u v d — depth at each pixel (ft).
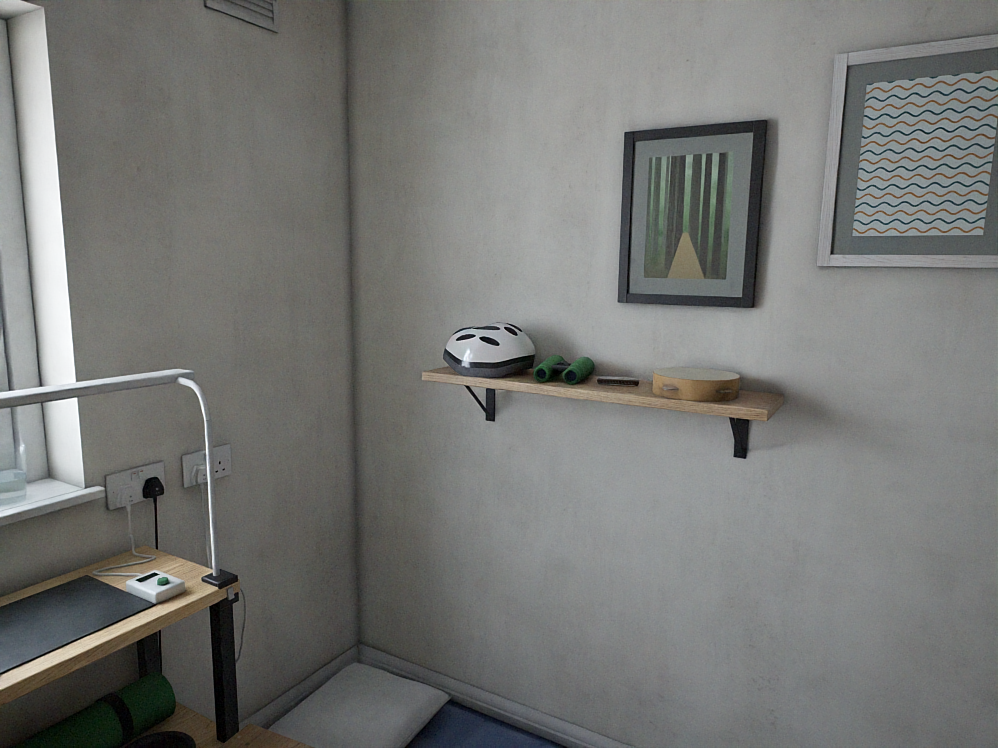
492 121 6.311
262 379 6.507
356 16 6.940
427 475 7.244
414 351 7.118
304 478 7.097
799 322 5.207
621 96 5.674
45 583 4.863
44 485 5.211
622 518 6.164
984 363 4.651
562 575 6.560
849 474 5.167
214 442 6.111
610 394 5.292
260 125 6.218
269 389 6.591
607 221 5.875
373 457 7.602
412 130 6.774
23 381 5.178
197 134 5.687
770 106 5.116
